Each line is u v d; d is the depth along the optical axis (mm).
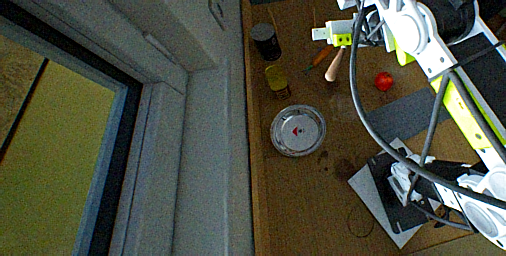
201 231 369
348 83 770
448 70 186
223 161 423
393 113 715
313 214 576
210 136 447
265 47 736
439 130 692
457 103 204
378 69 801
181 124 449
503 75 200
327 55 828
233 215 440
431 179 188
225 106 480
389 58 825
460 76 193
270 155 648
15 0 230
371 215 577
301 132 681
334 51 837
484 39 211
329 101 735
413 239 553
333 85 764
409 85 770
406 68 805
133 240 278
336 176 622
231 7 739
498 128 180
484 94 191
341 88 760
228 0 722
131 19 375
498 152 167
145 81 383
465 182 257
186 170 415
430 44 211
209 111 473
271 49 755
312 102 733
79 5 267
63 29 268
